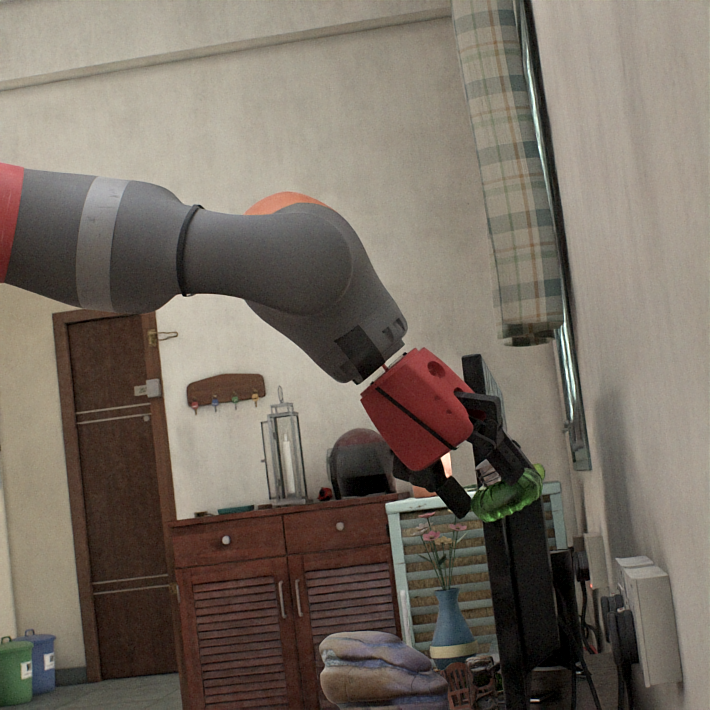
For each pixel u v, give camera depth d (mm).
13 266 1172
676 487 900
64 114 4941
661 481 1011
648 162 802
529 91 3385
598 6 994
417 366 1218
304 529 4296
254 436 4733
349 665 1619
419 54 4798
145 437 7117
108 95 4927
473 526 3287
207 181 4847
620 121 948
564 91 1638
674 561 988
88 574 7040
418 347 4693
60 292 1202
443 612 2172
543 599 1481
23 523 7110
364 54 4823
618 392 1387
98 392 7173
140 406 7137
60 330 7186
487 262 4693
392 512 3293
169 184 4864
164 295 1192
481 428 1242
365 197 4770
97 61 4828
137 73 4922
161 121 4891
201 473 4743
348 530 4278
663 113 697
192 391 4760
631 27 791
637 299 1009
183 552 4336
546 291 2215
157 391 4756
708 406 676
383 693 1584
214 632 4307
